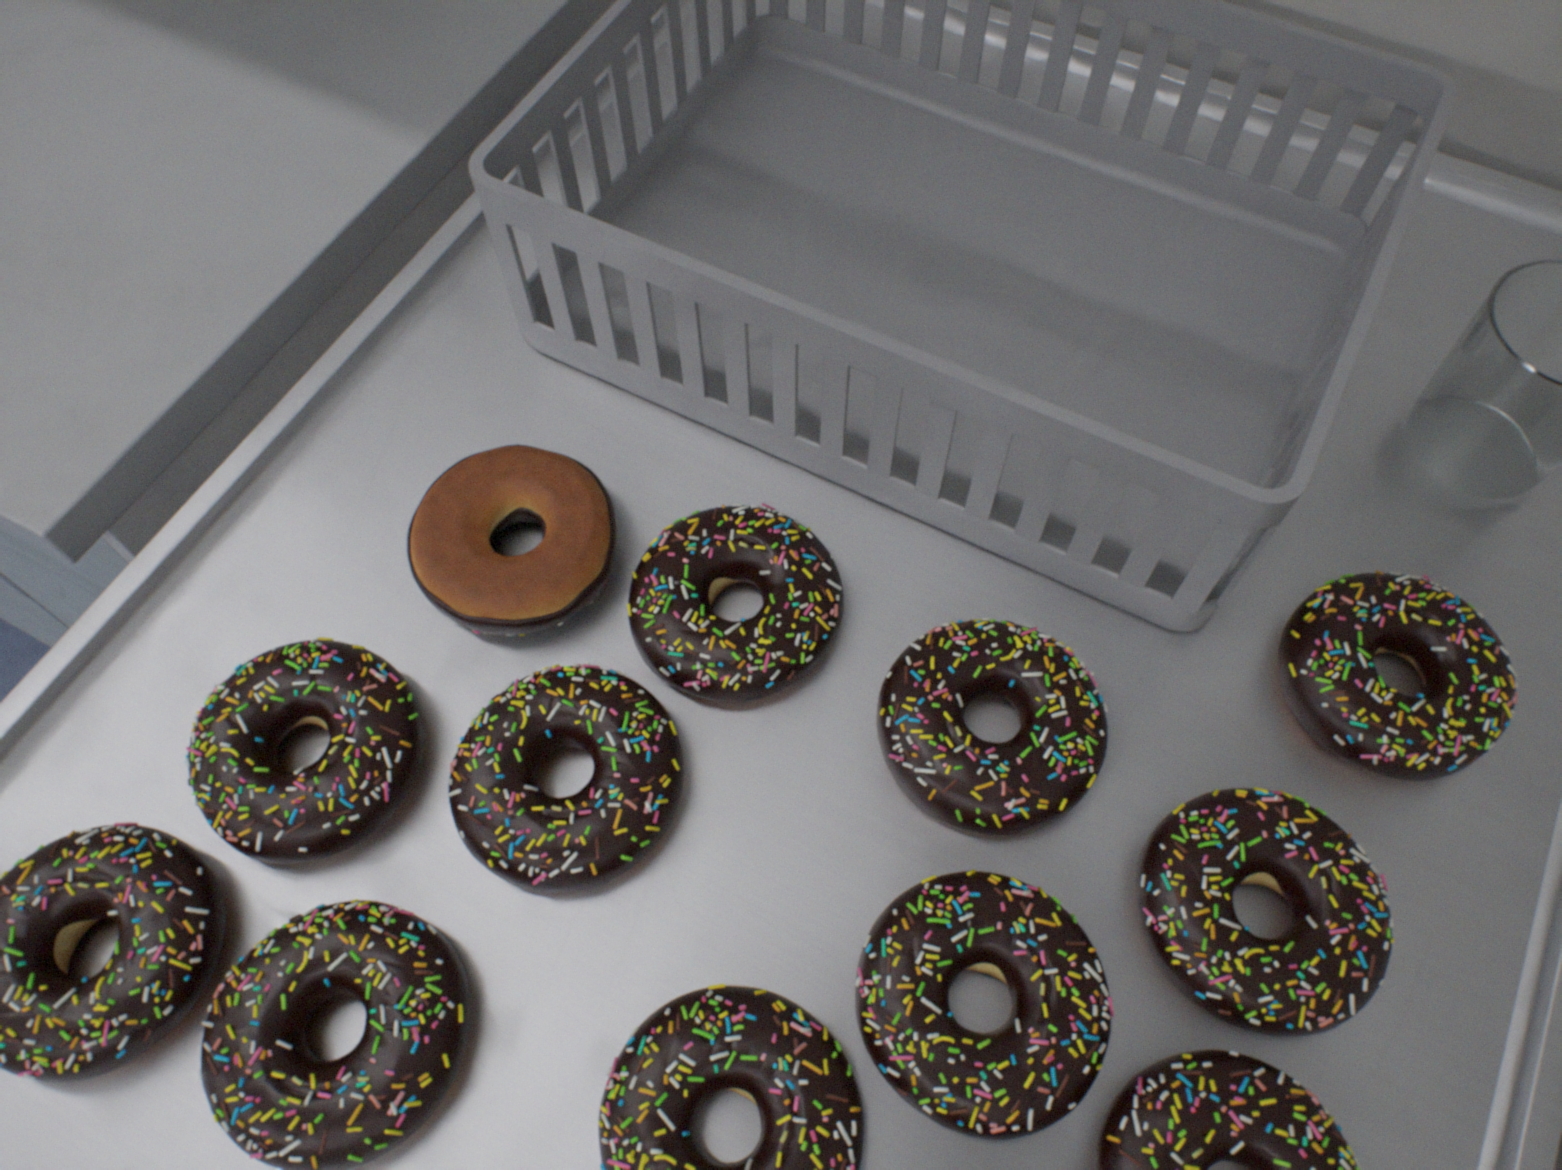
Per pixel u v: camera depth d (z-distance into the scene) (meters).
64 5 0.757
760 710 0.488
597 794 0.440
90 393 0.606
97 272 0.646
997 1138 0.397
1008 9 0.782
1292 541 0.527
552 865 0.431
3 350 0.619
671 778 0.451
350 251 0.675
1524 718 0.486
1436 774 0.458
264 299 0.636
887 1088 0.418
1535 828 0.463
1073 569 0.499
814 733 0.483
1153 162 0.620
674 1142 0.385
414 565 0.494
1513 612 0.510
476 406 0.564
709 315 0.588
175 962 0.414
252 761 0.448
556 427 0.558
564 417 0.561
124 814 0.467
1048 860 0.458
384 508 0.536
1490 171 0.623
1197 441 0.550
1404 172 0.540
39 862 0.430
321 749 0.480
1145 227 0.616
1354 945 0.412
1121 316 0.587
